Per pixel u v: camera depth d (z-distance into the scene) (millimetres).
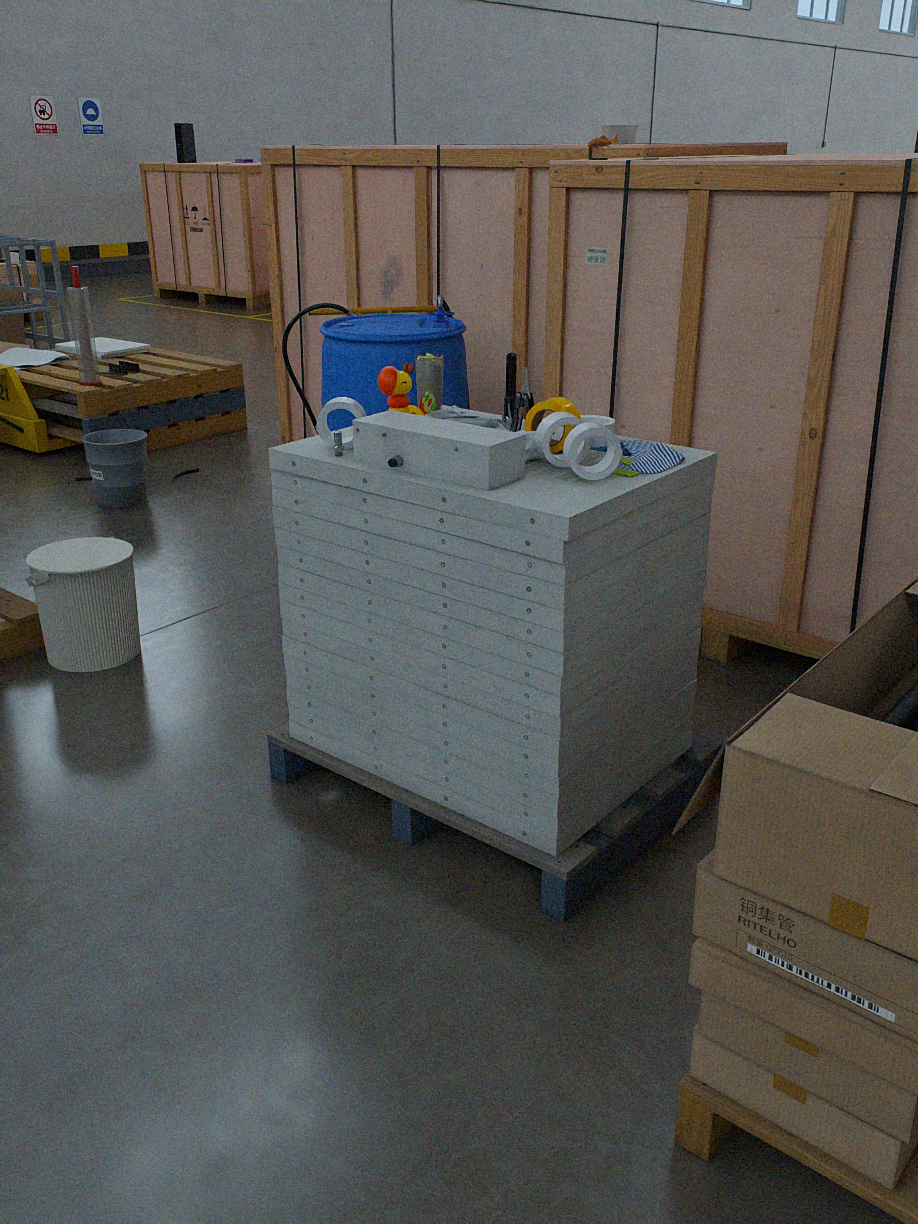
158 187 11088
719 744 2694
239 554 4330
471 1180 1715
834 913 1465
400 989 2096
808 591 3170
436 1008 2050
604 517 2084
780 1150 1640
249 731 3018
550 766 2205
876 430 2886
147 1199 1691
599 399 3424
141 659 3446
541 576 2074
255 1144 1779
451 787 2417
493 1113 1831
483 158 4056
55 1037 1994
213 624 3696
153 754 2908
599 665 2227
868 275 2808
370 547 2340
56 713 3122
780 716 1561
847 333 2883
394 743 2492
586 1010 2044
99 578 3266
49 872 2441
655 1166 1738
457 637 2259
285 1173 1729
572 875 2242
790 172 2834
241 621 3718
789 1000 1549
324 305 4059
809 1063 1576
